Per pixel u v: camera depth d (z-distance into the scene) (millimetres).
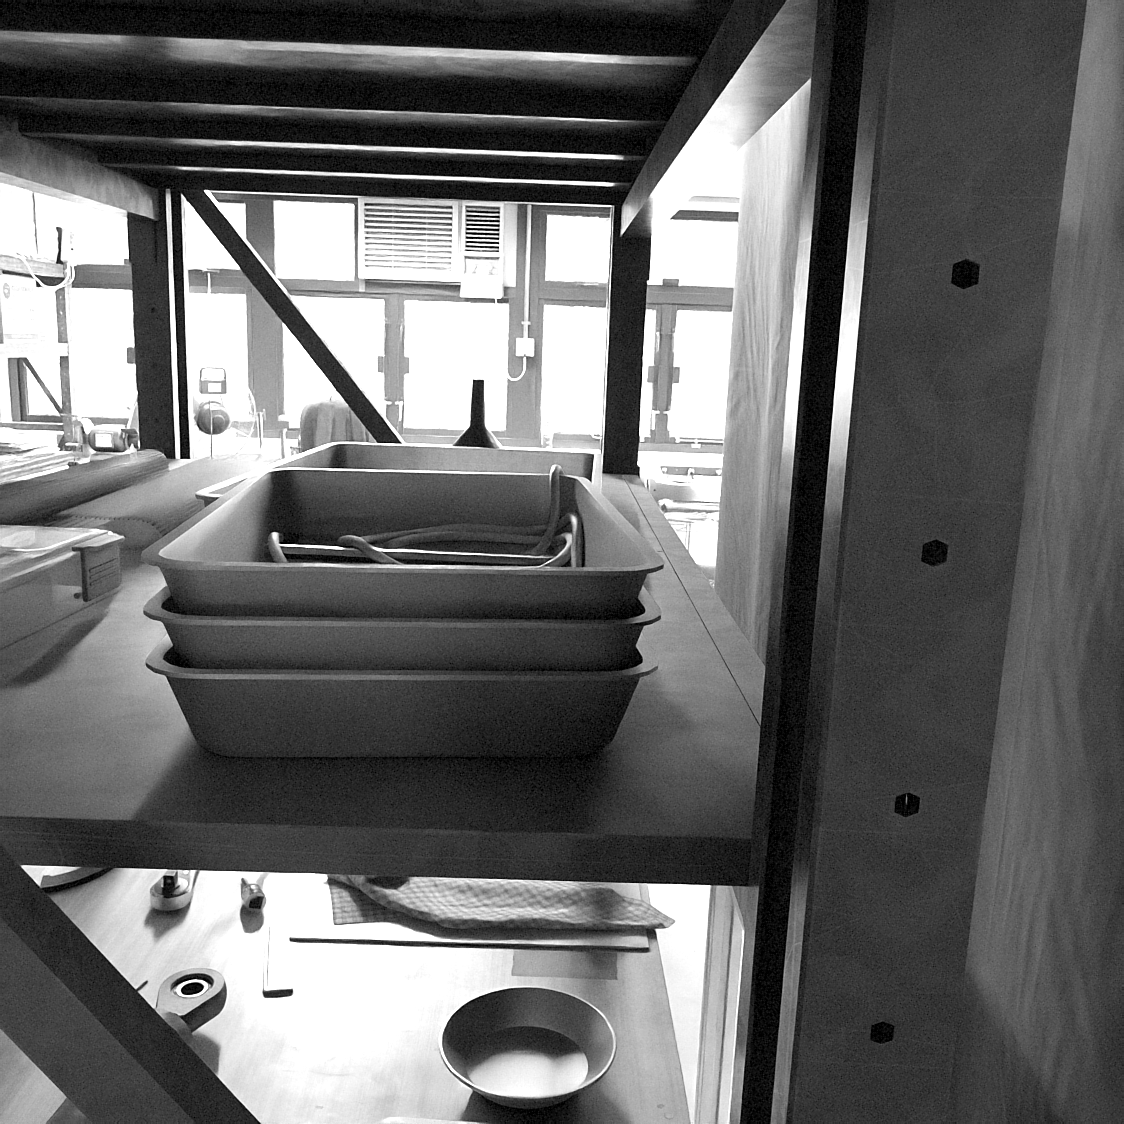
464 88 872
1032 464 592
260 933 1131
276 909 1179
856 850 317
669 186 963
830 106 349
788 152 1172
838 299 362
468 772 458
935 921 322
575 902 1200
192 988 981
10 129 1077
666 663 624
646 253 1454
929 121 275
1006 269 283
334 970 1070
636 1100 902
